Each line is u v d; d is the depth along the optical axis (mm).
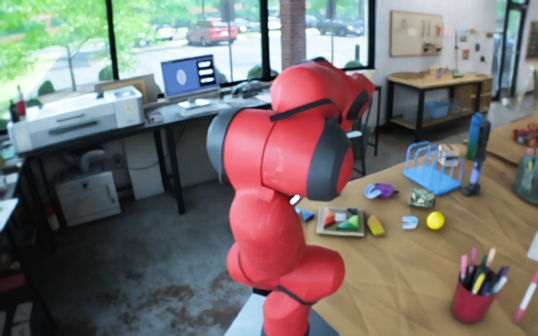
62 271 2379
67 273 2362
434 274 1014
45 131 2350
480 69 5950
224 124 502
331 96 530
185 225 2990
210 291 2250
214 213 3159
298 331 774
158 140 3455
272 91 539
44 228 2458
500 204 1350
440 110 4823
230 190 3549
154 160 3434
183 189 3603
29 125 2268
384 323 861
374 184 1539
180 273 2418
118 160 3242
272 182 487
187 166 3615
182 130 3532
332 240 1230
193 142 3606
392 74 4674
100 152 2972
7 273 1907
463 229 1217
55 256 2546
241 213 500
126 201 3399
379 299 947
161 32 27841
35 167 2893
